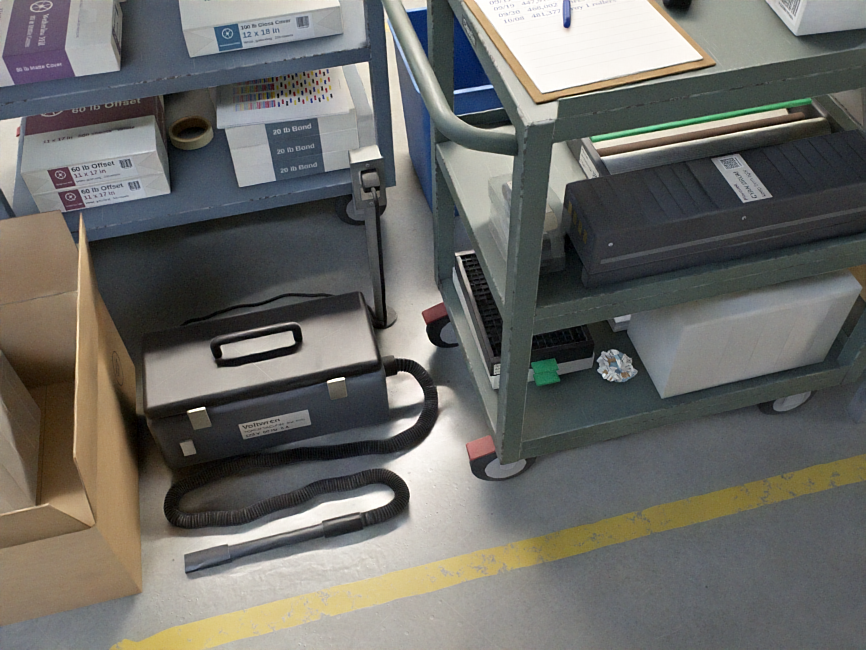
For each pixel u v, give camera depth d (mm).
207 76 1624
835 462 1620
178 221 1864
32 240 1511
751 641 1403
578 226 1191
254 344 1573
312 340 1576
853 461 1620
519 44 1011
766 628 1416
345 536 1540
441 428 1688
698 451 1642
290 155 1869
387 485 1595
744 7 1068
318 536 1520
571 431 1434
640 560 1499
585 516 1557
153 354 1562
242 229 2077
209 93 2139
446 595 1464
